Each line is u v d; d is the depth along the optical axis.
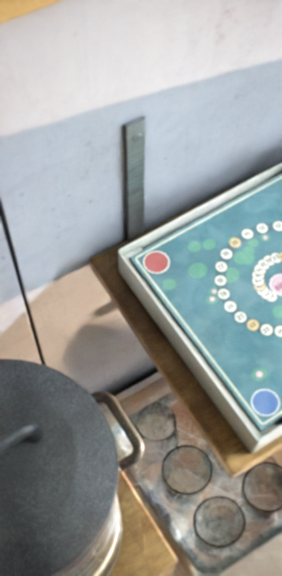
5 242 0.719
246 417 0.702
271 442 0.725
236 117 0.765
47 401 0.724
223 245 0.791
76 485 0.685
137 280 0.768
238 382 0.716
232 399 0.711
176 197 0.829
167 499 1.139
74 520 0.673
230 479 1.154
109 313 0.972
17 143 0.615
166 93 0.670
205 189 0.850
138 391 1.177
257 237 0.796
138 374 1.213
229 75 0.699
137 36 0.590
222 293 0.763
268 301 0.759
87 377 1.105
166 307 0.757
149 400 1.220
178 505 1.134
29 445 0.701
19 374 0.743
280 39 0.696
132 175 0.738
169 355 0.770
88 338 0.998
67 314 0.910
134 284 0.785
